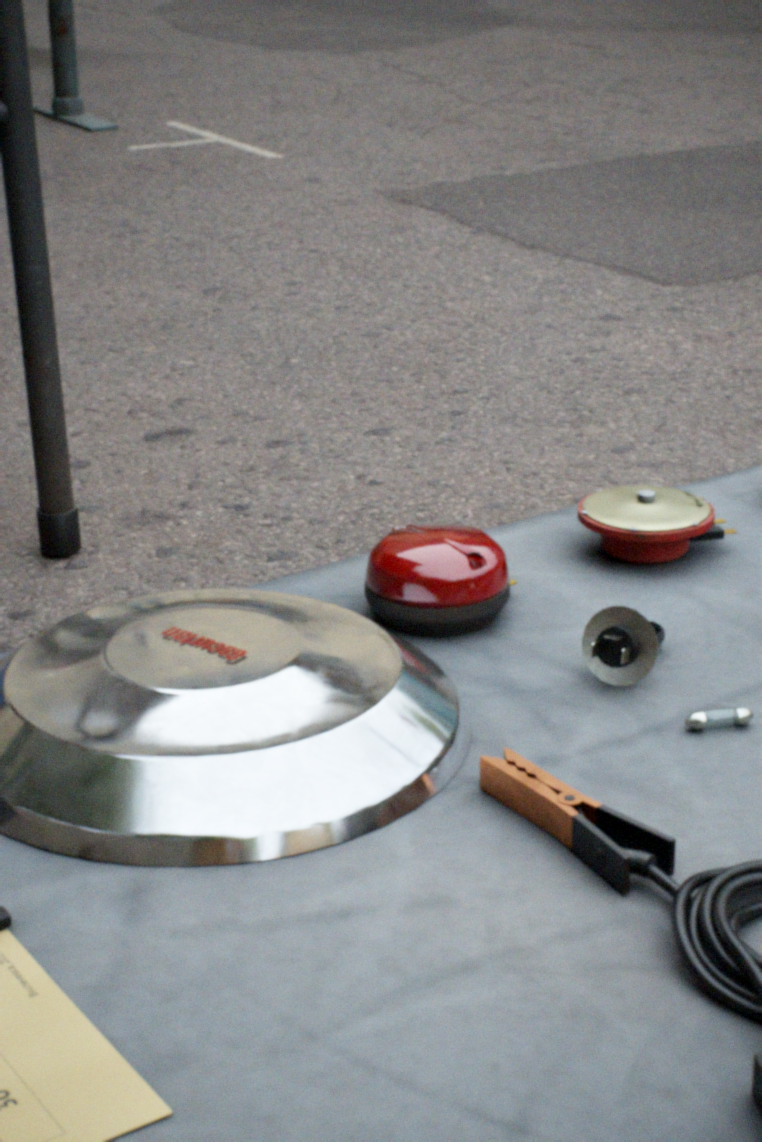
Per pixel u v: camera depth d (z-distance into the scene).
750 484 1.346
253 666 0.979
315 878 0.885
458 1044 0.771
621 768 0.977
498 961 0.823
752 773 0.970
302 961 0.825
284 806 0.907
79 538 1.245
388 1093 0.743
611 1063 0.759
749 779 0.965
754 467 1.379
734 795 0.951
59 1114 0.732
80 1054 0.766
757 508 1.303
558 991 0.803
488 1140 0.718
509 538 1.260
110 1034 0.779
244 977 0.815
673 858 0.878
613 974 0.813
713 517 1.215
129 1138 0.721
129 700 0.954
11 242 1.180
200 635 1.011
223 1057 0.765
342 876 0.887
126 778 0.911
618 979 0.810
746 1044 0.768
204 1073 0.756
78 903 0.869
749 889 0.872
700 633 1.124
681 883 0.878
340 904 0.865
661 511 1.211
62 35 2.662
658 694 1.051
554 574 1.204
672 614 1.148
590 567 1.213
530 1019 0.786
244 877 0.887
